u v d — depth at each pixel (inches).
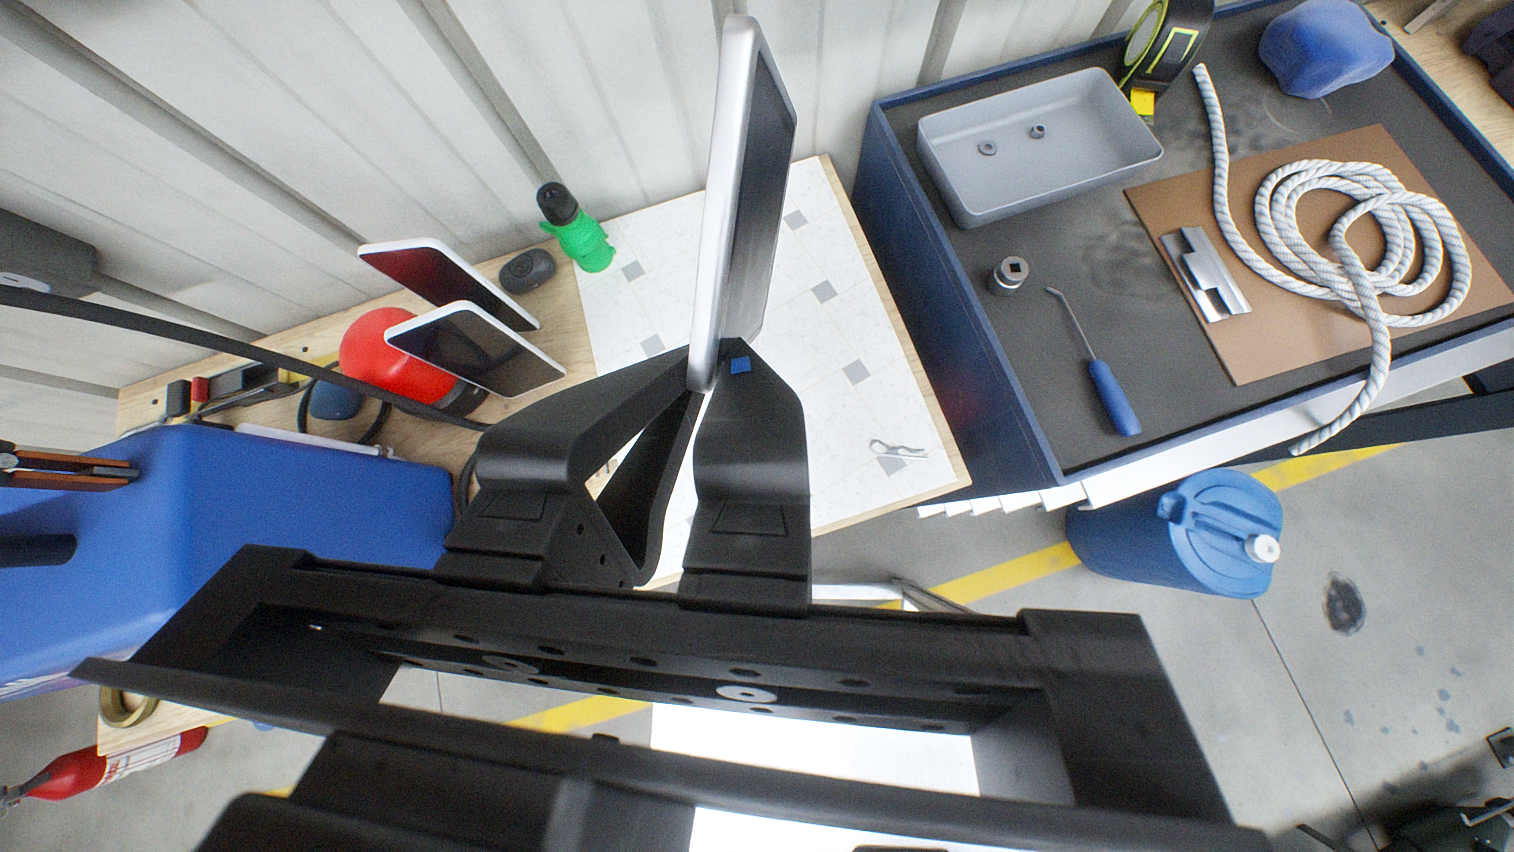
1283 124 17.70
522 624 2.42
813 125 19.85
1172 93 18.39
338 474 13.24
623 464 4.58
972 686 2.07
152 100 12.10
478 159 16.45
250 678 2.61
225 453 10.43
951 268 16.81
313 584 2.72
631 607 2.44
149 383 20.87
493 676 3.38
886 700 2.80
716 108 3.38
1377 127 17.26
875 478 17.44
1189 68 18.67
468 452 18.90
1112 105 17.33
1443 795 40.96
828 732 15.86
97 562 8.85
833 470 17.62
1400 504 47.77
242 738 49.50
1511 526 46.37
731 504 2.81
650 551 4.33
